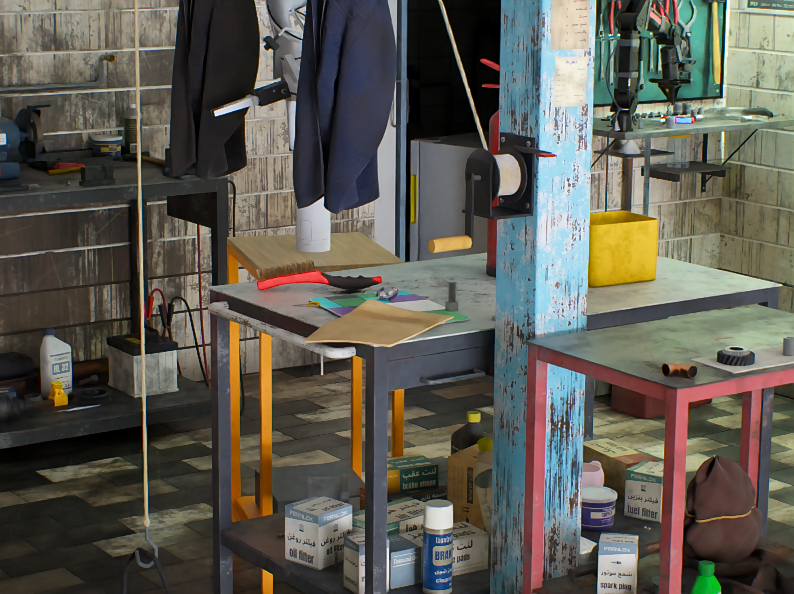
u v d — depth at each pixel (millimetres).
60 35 6665
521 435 3957
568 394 3960
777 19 6903
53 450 6331
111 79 6807
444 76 9978
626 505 4662
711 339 3829
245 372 7348
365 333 3967
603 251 4467
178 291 7116
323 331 4007
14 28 6564
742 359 3599
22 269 6740
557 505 3998
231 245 5167
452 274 4624
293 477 5224
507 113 3876
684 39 6946
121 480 6012
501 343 3980
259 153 7211
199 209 6572
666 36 6520
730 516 4027
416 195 7714
